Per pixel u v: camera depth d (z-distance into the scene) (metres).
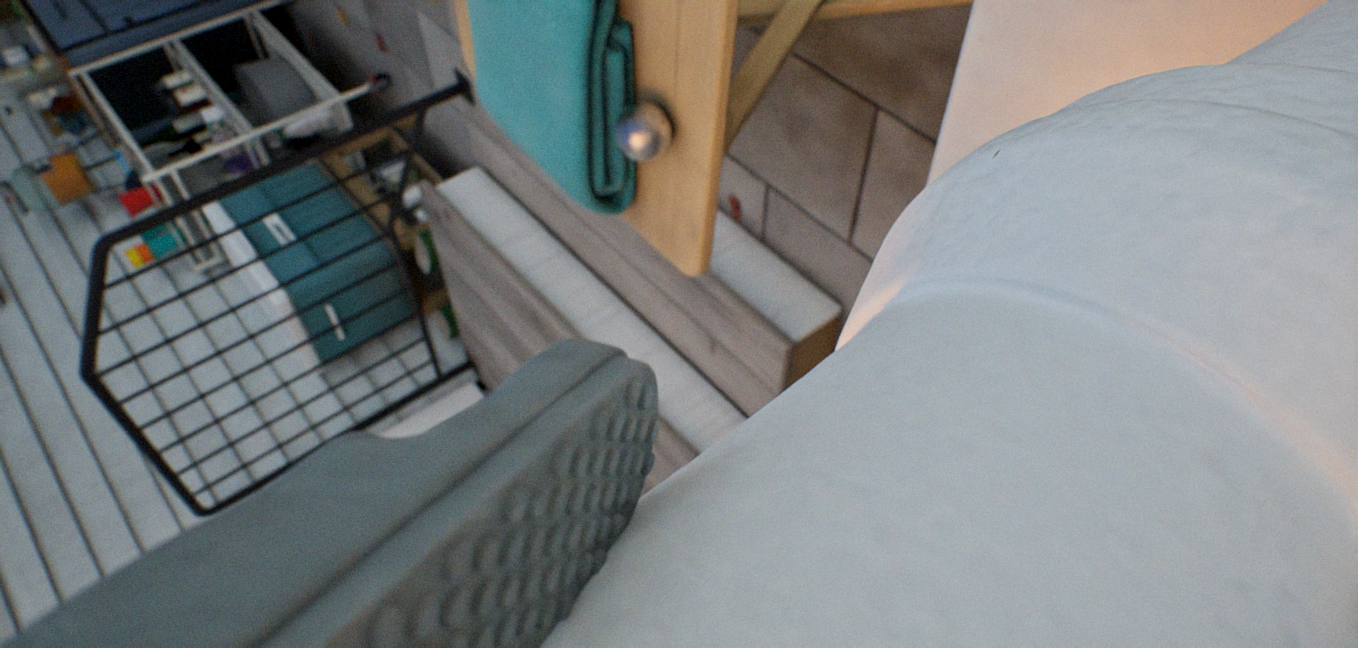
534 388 0.088
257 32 3.883
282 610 0.055
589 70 0.665
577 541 0.090
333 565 0.059
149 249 3.220
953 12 1.251
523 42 0.691
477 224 2.379
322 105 3.240
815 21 1.467
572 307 2.193
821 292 1.829
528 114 0.740
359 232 2.908
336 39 3.642
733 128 0.778
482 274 2.398
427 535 0.065
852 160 1.569
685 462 1.913
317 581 0.058
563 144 0.717
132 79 3.676
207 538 0.060
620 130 0.661
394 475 0.070
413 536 0.064
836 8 0.924
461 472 0.072
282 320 2.395
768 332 1.735
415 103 2.249
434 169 3.099
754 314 1.763
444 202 2.401
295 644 0.053
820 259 1.789
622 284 2.160
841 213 1.665
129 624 0.052
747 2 0.918
